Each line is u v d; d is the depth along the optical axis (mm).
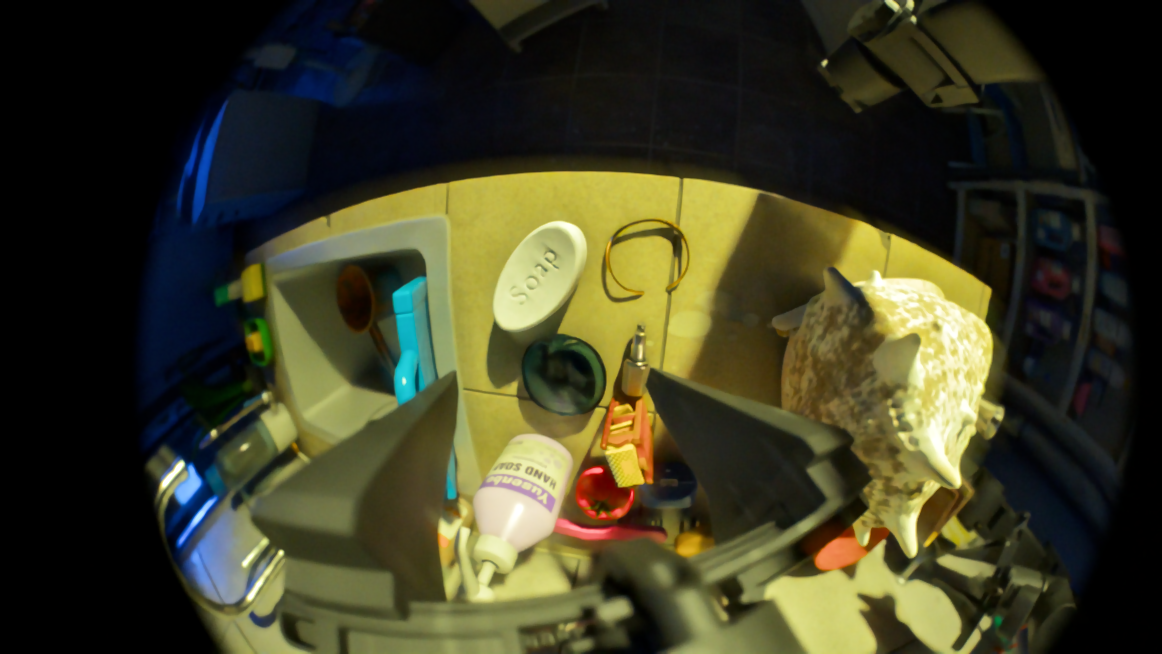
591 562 363
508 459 246
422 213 210
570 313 242
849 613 260
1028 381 542
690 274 225
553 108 813
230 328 991
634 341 234
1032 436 443
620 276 229
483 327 249
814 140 798
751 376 254
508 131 845
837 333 157
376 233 214
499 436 294
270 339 267
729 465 95
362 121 747
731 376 255
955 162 678
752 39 643
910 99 609
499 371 265
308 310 329
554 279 207
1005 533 144
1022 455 500
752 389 259
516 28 574
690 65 725
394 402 441
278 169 568
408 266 466
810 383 177
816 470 71
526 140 862
